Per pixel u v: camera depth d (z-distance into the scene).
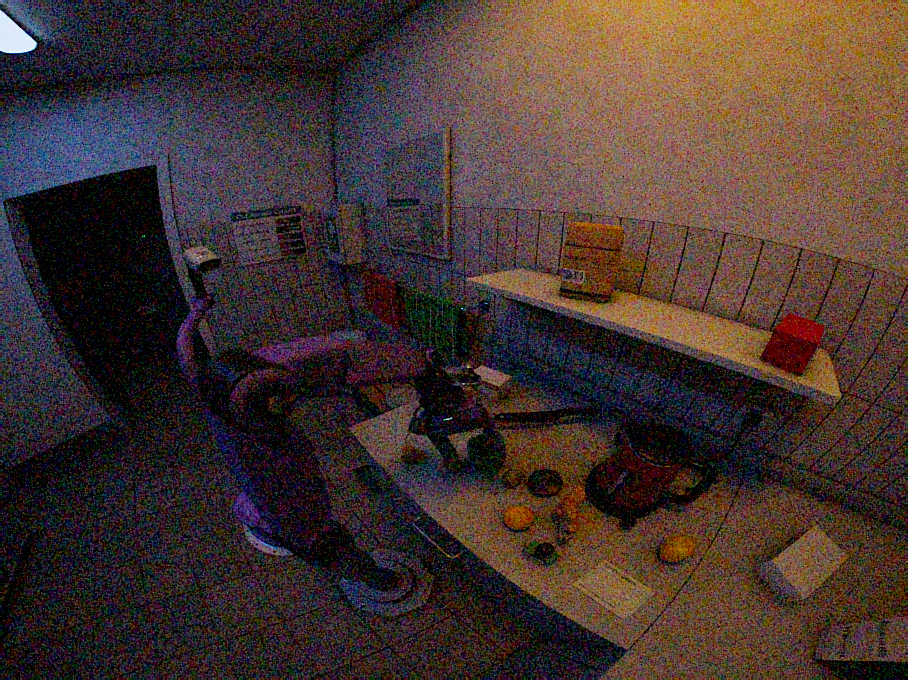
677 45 0.345
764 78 0.276
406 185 1.171
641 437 0.477
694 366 0.627
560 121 0.639
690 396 0.651
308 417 1.834
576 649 0.293
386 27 0.885
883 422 0.284
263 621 0.493
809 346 0.302
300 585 0.722
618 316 0.549
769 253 0.437
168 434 1.438
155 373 2.100
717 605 0.224
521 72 0.633
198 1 0.334
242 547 0.838
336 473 1.404
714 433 0.617
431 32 0.751
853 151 0.234
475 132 0.845
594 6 0.383
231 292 1.630
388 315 1.523
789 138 0.314
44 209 1.295
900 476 0.226
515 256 0.930
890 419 0.272
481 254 1.034
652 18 0.329
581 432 0.749
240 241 1.544
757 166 0.388
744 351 0.404
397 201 1.260
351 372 0.289
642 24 0.354
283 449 0.222
